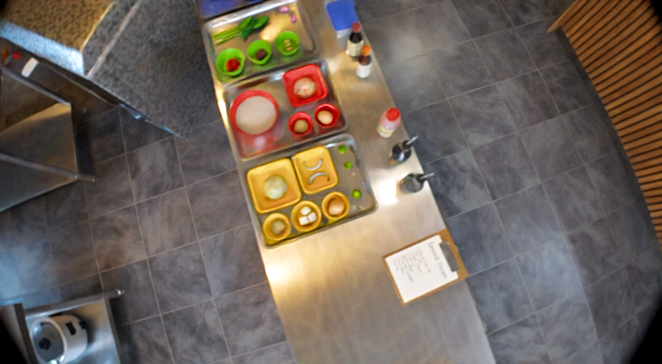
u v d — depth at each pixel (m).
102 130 1.991
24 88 2.096
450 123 1.920
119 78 1.224
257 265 1.780
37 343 1.311
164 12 1.298
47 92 1.650
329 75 1.116
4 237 1.856
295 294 0.988
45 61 1.355
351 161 1.071
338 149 1.062
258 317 1.719
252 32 1.191
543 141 1.877
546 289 1.692
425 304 0.968
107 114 2.015
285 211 1.043
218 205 1.860
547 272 1.712
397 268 0.990
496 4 2.095
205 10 1.222
